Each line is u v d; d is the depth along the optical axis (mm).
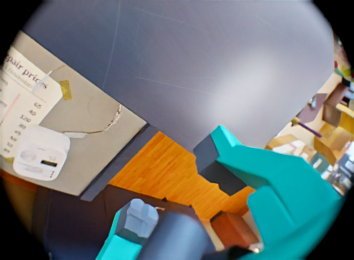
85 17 74
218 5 98
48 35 71
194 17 96
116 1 76
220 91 138
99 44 84
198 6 94
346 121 633
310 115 657
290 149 576
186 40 103
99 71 91
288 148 580
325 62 188
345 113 607
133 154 408
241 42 120
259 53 133
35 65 234
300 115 609
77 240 882
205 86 129
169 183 2054
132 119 367
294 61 159
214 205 3098
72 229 914
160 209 1851
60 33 73
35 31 67
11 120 255
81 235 929
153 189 1983
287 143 605
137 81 104
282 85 171
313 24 142
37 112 272
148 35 92
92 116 324
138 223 71
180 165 1948
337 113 640
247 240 2915
